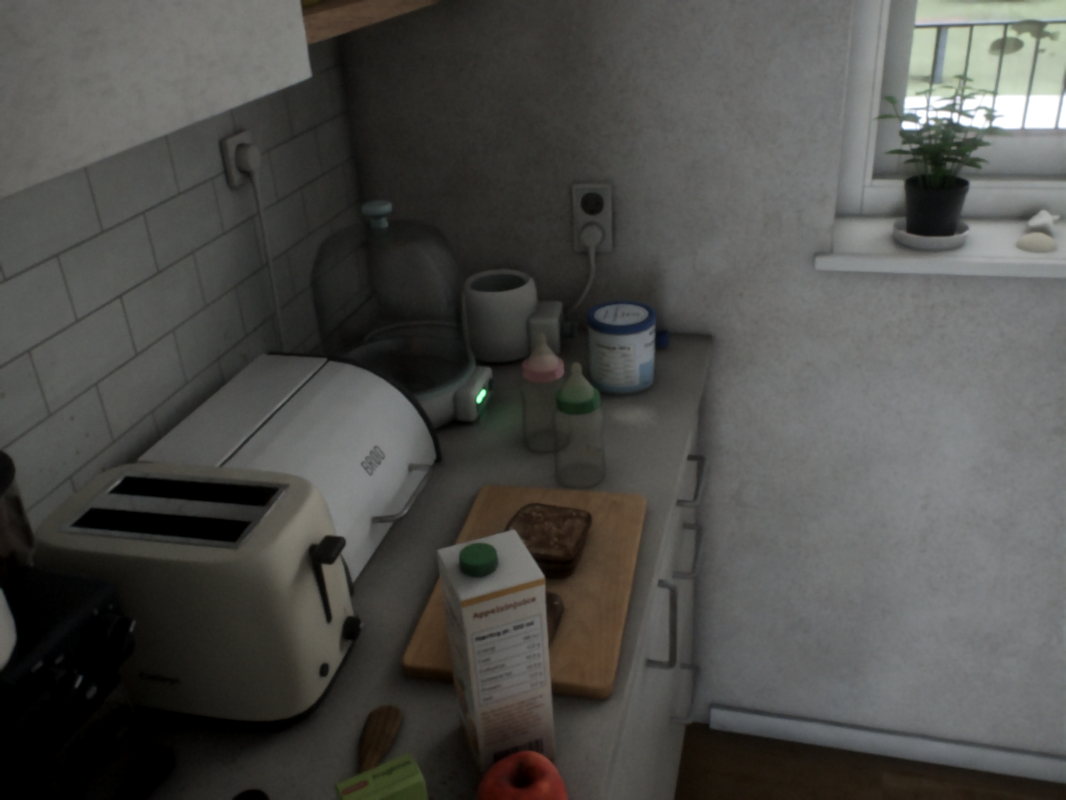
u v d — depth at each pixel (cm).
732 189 150.9
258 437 110.5
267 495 92.6
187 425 113.4
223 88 67.7
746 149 147.5
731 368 165.0
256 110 134.6
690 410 139.9
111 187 107.3
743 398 167.1
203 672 87.2
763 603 186.2
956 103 148.3
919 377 157.0
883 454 165.0
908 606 177.9
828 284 153.9
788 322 158.5
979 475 162.2
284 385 121.3
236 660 85.8
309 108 148.9
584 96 150.2
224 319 130.5
